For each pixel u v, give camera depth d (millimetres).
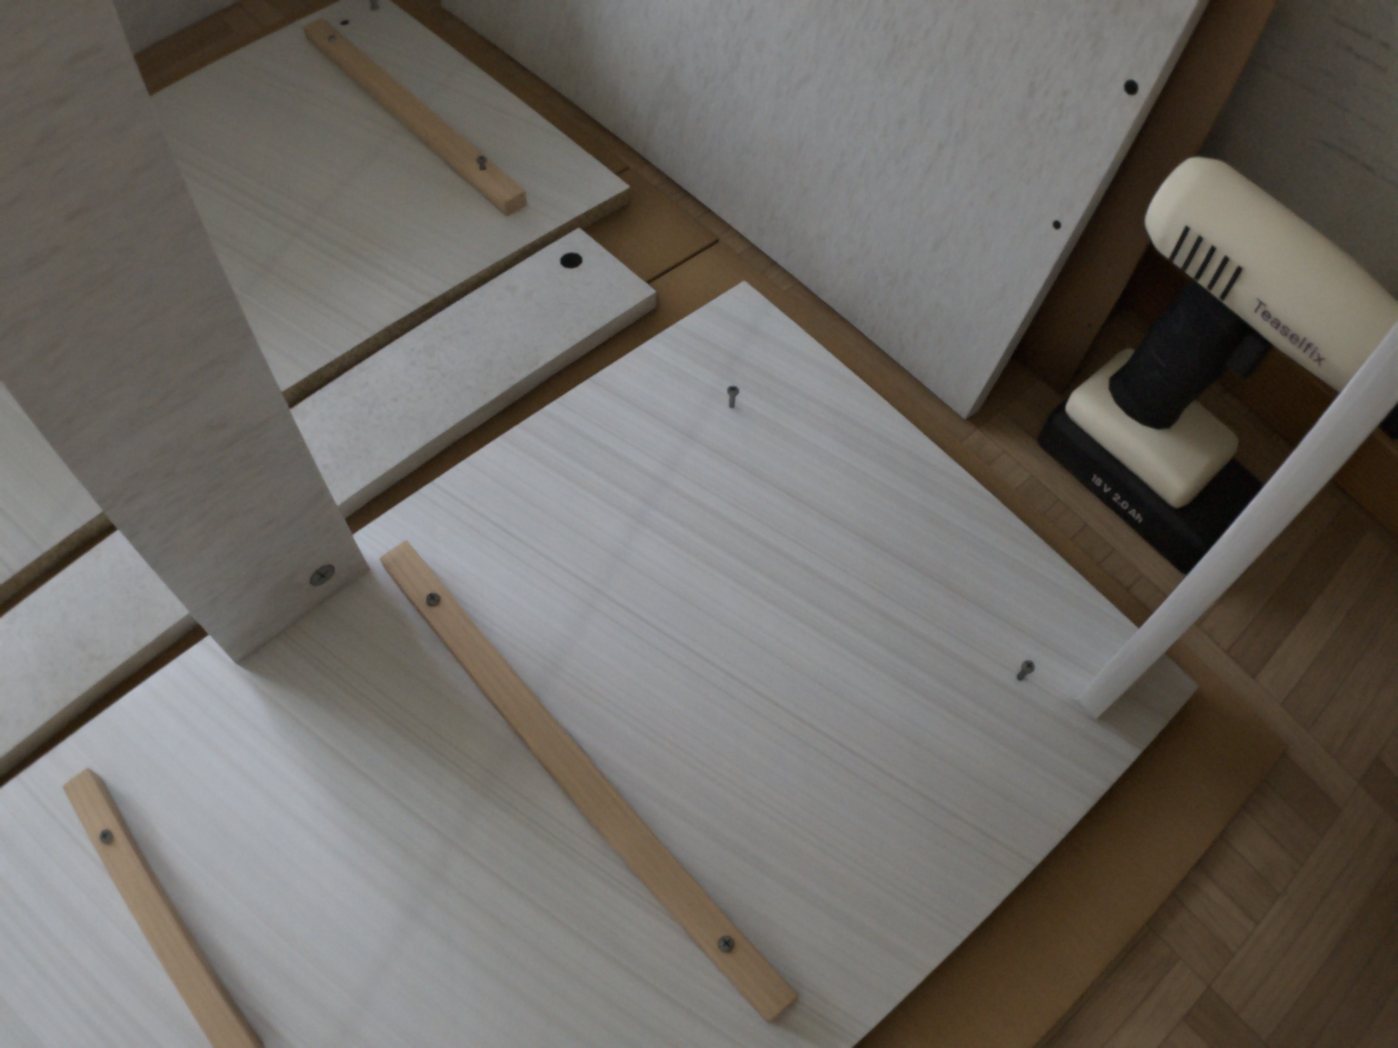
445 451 629
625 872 495
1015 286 588
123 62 274
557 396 651
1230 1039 476
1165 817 530
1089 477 624
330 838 496
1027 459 647
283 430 445
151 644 545
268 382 418
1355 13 458
